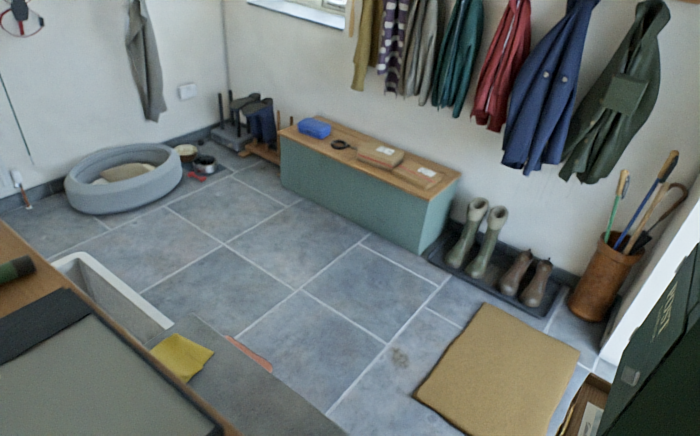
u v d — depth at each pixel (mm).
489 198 2873
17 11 2475
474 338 2382
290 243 2905
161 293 2470
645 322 879
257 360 1640
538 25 2276
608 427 747
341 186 3031
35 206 2986
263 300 2492
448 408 2041
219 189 3333
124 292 1367
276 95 3627
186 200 3186
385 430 1950
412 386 2136
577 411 982
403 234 2882
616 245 2315
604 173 2252
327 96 3312
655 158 2220
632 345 890
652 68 1980
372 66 2924
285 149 3209
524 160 2309
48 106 2861
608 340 2312
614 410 760
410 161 2882
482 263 2798
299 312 2444
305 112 3516
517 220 2821
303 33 3192
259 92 3731
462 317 2518
